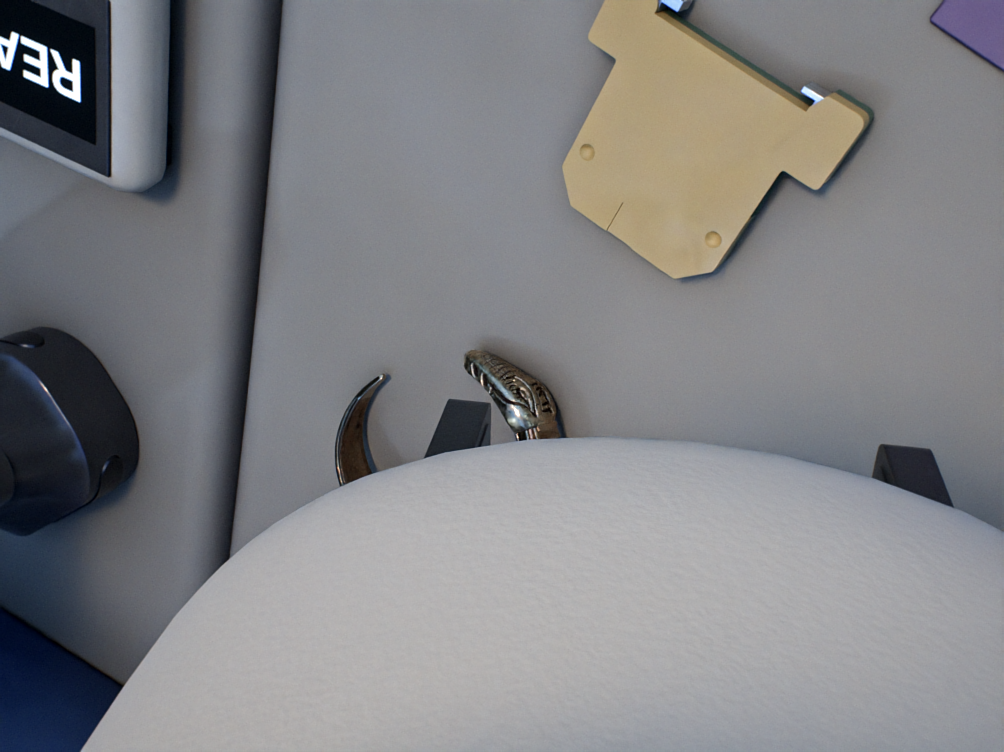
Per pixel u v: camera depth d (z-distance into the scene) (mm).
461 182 265
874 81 212
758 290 237
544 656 53
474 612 57
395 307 288
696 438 258
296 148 286
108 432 350
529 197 257
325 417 316
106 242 334
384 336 294
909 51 207
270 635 61
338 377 308
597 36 226
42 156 334
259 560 71
